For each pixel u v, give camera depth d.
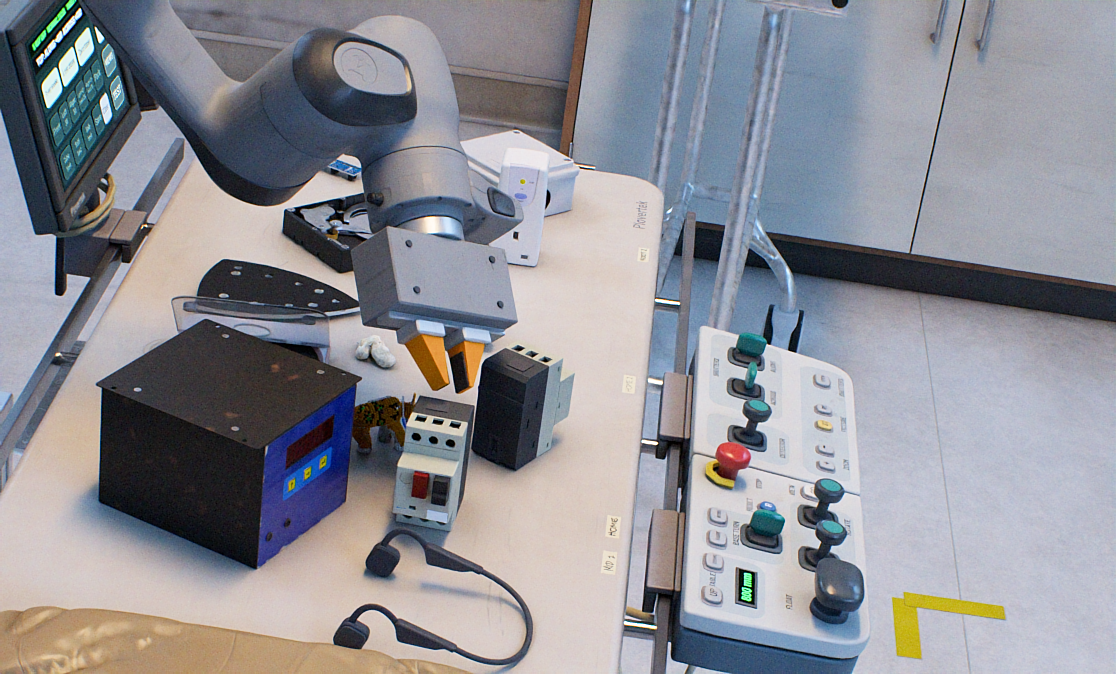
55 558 1.678
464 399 1.969
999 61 3.882
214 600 1.658
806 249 4.156
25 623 1.481
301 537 1.746
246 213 2.243
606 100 3.979
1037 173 3.980
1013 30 3.852
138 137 4.351
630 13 3.894
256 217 2.238
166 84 1.801
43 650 1.452
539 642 1.664
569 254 2.253
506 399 1.845
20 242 3.896
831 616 1.738
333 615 1.661
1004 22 3.846
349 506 1.794
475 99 4.617
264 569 1.702
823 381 2.082
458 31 4.549
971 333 4.055
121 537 1.714
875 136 3.971
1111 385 3.946
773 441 1.967
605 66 3.947
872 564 3.329
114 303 2.044
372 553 1.703
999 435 3.730
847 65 3.909
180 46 1.809
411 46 1.833
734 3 3.870
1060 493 3.586
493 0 4.510
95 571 1.670
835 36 3.885
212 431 1.652
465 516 1.803
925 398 3.811
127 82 2.281
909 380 3.862
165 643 1.481
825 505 1.858
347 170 2.342
